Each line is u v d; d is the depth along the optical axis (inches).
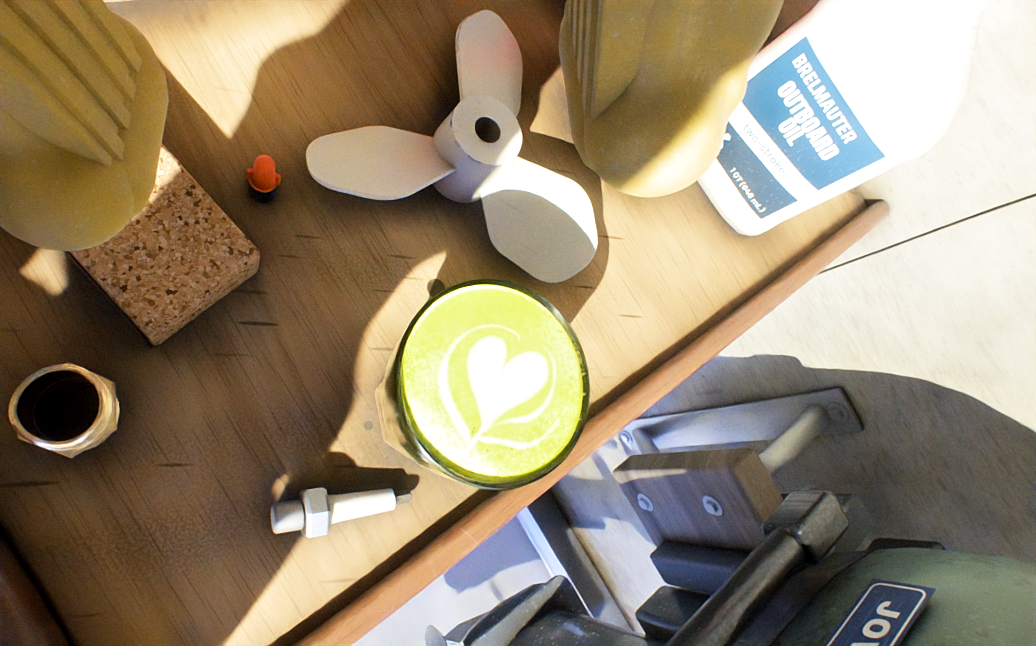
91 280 10.43
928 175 18.40
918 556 16.15
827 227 19.12
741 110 15.04
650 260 16.02
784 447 24.13
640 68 2.78
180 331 11.26
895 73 12.03
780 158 14.94
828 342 24.12
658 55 2.70
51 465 9.99
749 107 14.84
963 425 21.18
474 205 14.31
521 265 13.82
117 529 10.15
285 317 12.05
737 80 3.04
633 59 2.74
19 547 9.62
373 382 12.43
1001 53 15.95
